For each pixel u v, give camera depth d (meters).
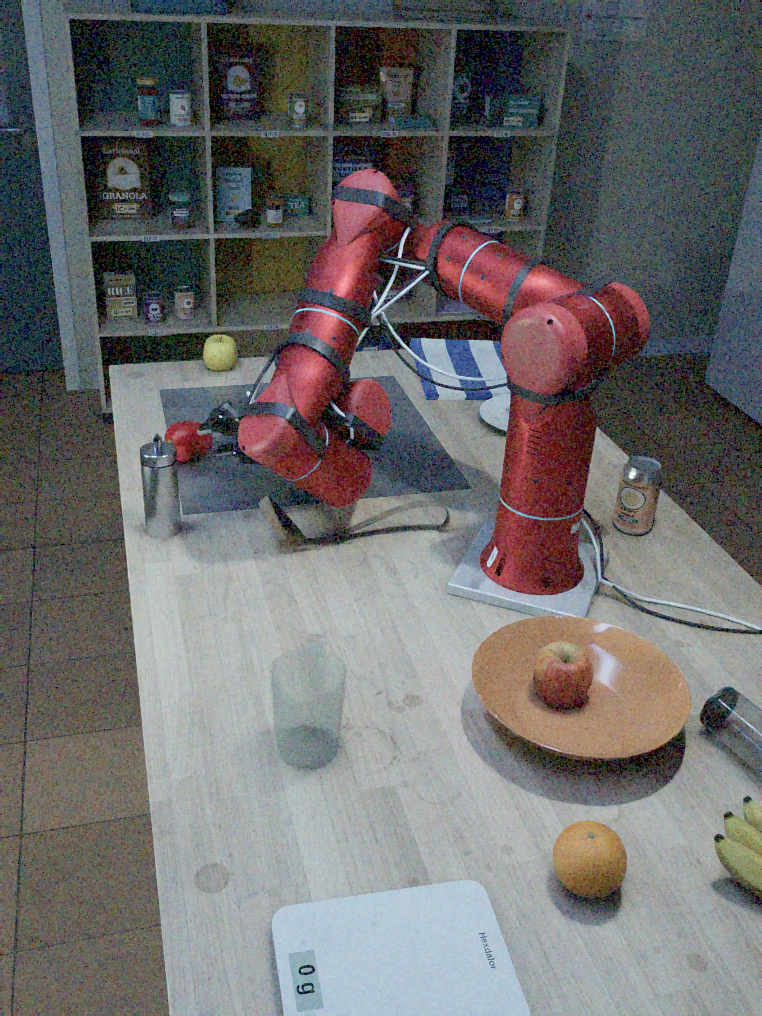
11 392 4.231
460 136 4.155
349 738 1.233
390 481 1.805
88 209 3.919
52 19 3.594
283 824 1.112
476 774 1.191
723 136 4.483
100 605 2.967
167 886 1.034
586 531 1.687
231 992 0.935
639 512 1.654
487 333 4.473
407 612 1.465
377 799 1.150
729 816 1.077
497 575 1.508
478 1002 0.919
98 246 4.000
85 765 2.411
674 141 4.435
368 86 3.732
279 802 1.139
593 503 1.771
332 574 1.541
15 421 3.995
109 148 3.681
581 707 1.290
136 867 2.160
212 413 1.716
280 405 1.422
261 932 0.992
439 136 3.794
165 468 1.548
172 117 3.563
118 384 2.121
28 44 3.601
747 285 4.188
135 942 2.003
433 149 3.874
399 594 1.503
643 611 1.494
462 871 1.067
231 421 1.727
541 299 1.420
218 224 3.816
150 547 1.583
